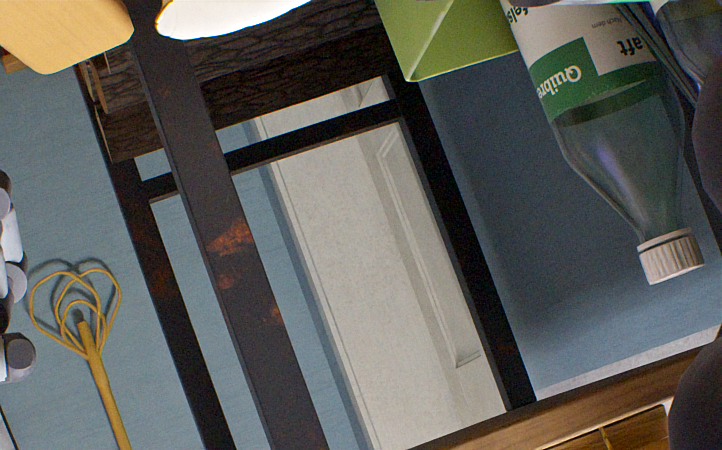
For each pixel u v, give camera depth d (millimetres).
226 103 1454
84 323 2758
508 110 1350
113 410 2757
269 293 835
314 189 2625
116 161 1467
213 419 1474
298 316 2880
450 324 2514
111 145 1442
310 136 1511
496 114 1388
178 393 2833
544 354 1519
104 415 2807
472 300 1527
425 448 1069
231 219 834
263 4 777
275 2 776
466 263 1526
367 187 2641
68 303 2808
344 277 2624
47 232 2808
